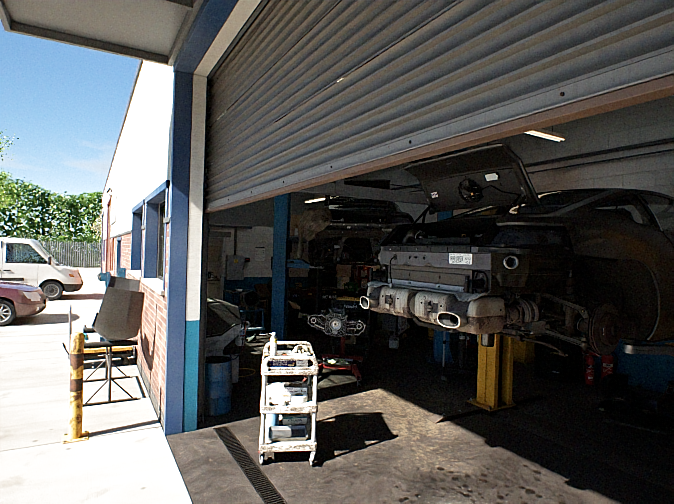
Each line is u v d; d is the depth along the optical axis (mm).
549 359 6585
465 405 5372
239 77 3717
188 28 3690
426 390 5950
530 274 2502
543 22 1210
